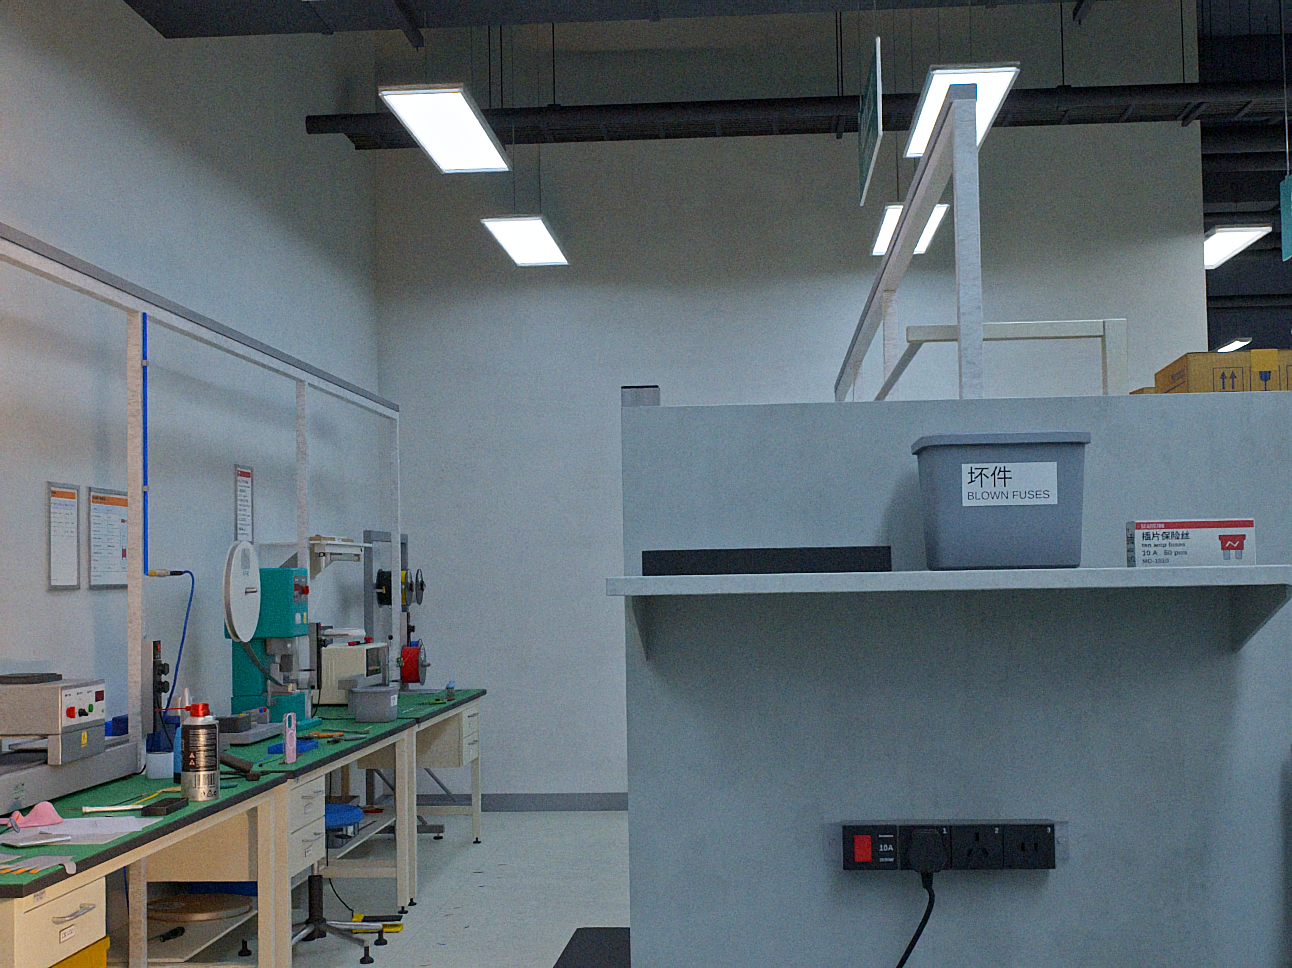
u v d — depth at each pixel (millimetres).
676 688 1840
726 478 1847
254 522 7413
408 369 9872
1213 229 9574
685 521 1848
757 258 9758
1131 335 9589
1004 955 1803
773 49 9807
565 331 9817
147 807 4181
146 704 5081
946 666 1821
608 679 9708
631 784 1839
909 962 1810
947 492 1649
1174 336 9572
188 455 6576
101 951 4610
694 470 1850
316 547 7511
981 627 1820
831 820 1822
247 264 7391
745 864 1827
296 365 6851
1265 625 1800
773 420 1846
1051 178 9661
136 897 5059
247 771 4838
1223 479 1810
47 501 5252
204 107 6856
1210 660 1802
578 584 9745
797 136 9774
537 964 5867
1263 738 1794
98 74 5752
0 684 4469
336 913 6828
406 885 6795
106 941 4646
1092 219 9634
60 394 5383
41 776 4337
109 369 5794
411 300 9889
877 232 8686
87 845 3696
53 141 5370
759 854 1826
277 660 7719
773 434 1845
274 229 7817
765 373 9725
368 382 9635
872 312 5447
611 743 9691
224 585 6060
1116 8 9678
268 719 6239
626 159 9838
